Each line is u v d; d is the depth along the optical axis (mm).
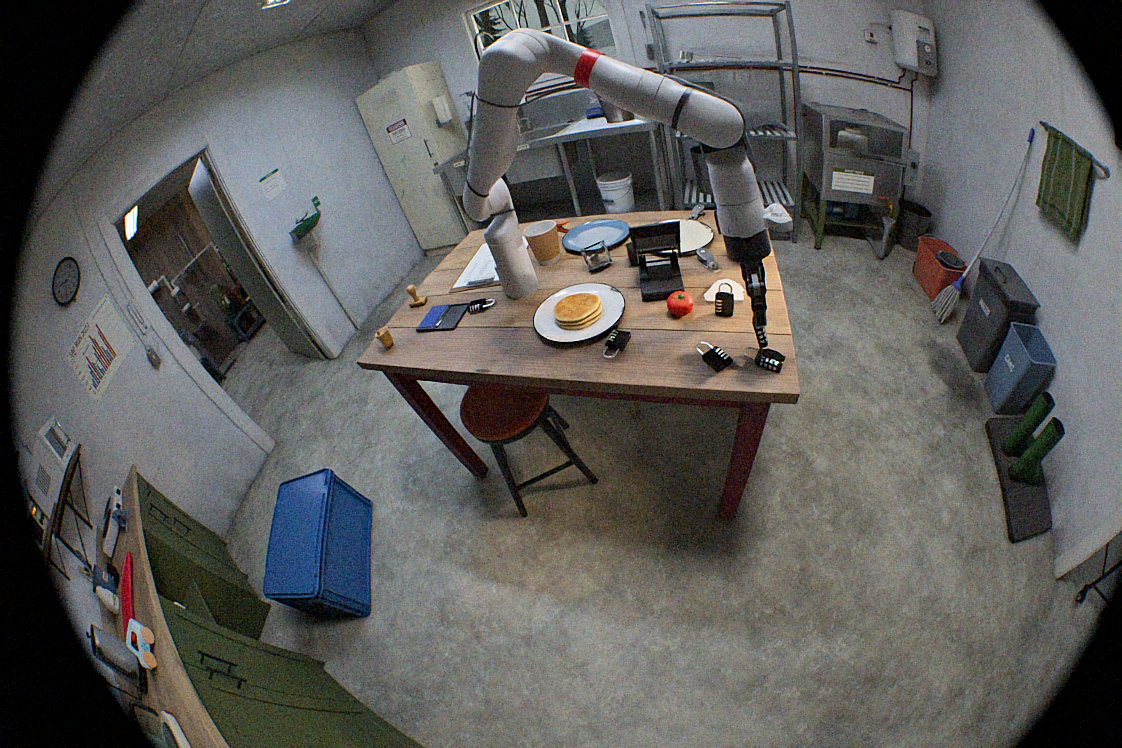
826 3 1177
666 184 2701
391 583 1190
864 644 667
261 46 1096
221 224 1641
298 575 928
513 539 1268
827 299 1762
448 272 1226
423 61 2229
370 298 2852
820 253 2070
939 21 681
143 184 729
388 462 1659
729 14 1535
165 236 2319
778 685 687
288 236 1989
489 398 1131
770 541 1041
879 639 653
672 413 1516
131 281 820
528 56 383
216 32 532
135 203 724
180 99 737
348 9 1431
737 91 1964
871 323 1561
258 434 1838
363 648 974
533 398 1088
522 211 3049
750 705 668
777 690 676
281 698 432
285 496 1215
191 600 616
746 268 519
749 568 999
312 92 1795
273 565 961
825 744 462
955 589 614
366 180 2595
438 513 1404
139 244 1889
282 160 1770
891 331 1487
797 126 1630
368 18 1827
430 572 1212
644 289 842
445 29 1984
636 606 1007
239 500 1619
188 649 272
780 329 690
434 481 1527
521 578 1151
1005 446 782
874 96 1541
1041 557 399
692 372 669
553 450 1521
